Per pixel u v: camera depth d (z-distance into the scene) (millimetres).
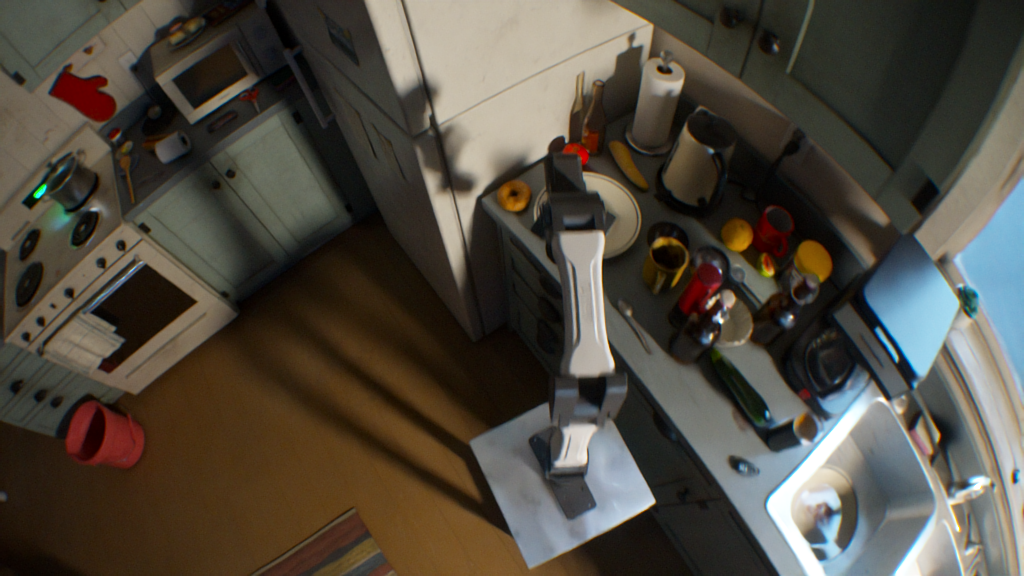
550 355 1613
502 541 1681
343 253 2290
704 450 819
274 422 2052
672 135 1070
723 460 802
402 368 2011
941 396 630
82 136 1531
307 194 1948
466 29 712
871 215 681
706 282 734
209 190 1642
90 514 2103
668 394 873
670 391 874
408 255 2129
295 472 1949
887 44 273
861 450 863
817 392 756
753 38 480
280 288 2302
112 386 2048
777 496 746
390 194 1522
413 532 1762
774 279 895
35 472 2297
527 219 1080
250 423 2076
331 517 1849
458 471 1810
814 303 853
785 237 844
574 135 1135
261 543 1868
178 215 1645
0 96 1178
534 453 962
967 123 208
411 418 1926
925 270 510
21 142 1397
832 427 757
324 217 2119
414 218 1405
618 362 956
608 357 536
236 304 2277
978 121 185
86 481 2180
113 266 1556
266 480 1963
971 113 192
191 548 1922
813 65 415
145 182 1490
